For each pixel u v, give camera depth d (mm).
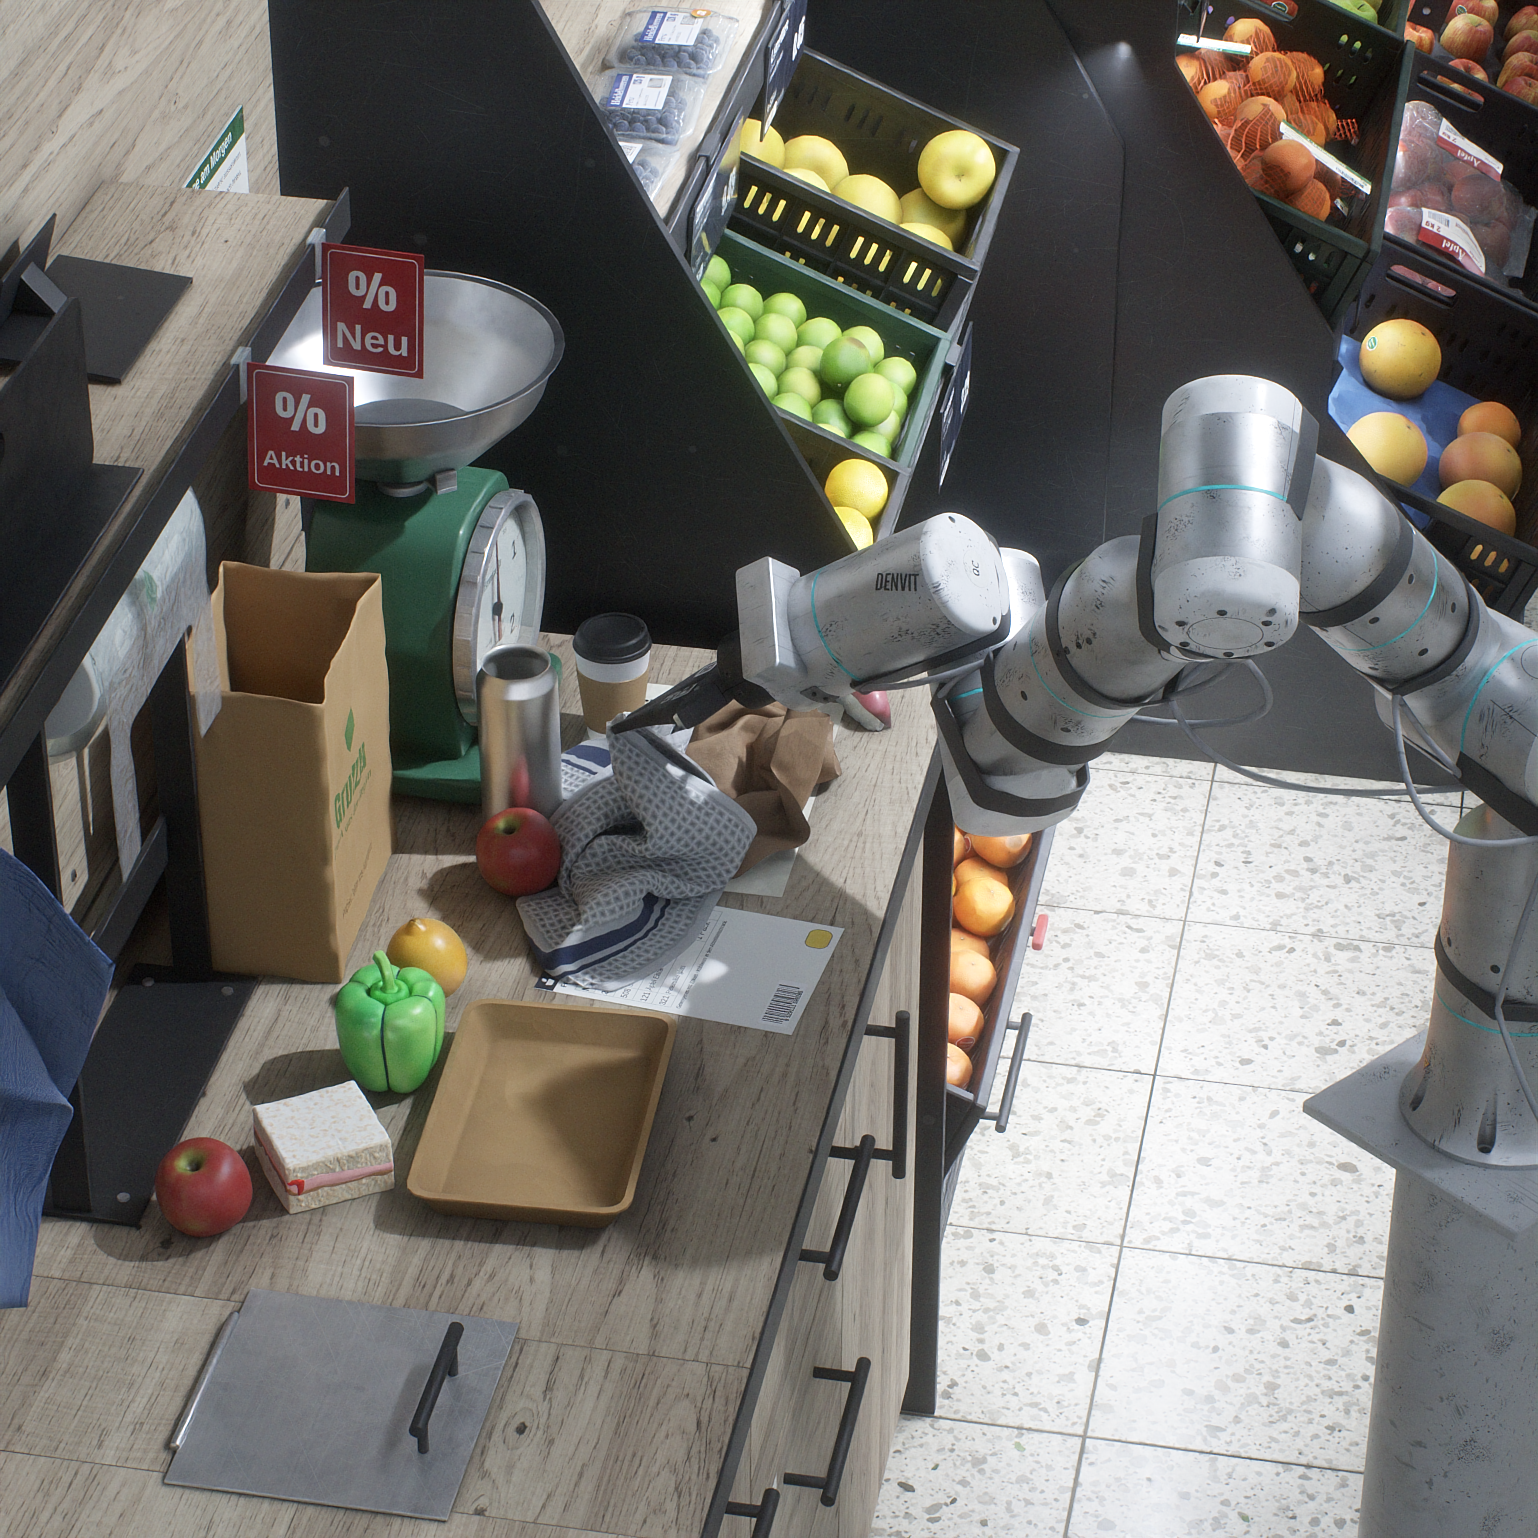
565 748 3693
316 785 3308
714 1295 3095
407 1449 2953
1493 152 6140
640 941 3452
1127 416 5077
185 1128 3252
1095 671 3098
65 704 2955
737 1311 3080
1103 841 5173
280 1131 3178
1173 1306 4462
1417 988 4926
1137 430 5085
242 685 3507
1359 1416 4322
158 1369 3027
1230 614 2956
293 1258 3128
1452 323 5618
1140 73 4839
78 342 2777
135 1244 3141
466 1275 3113
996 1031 4256
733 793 3612
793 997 3394
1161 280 4973
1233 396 3002
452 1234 3151
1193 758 5317
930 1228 4193
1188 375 5033
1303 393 5017
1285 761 5294
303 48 3630
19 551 2708
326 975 3407
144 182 3297
